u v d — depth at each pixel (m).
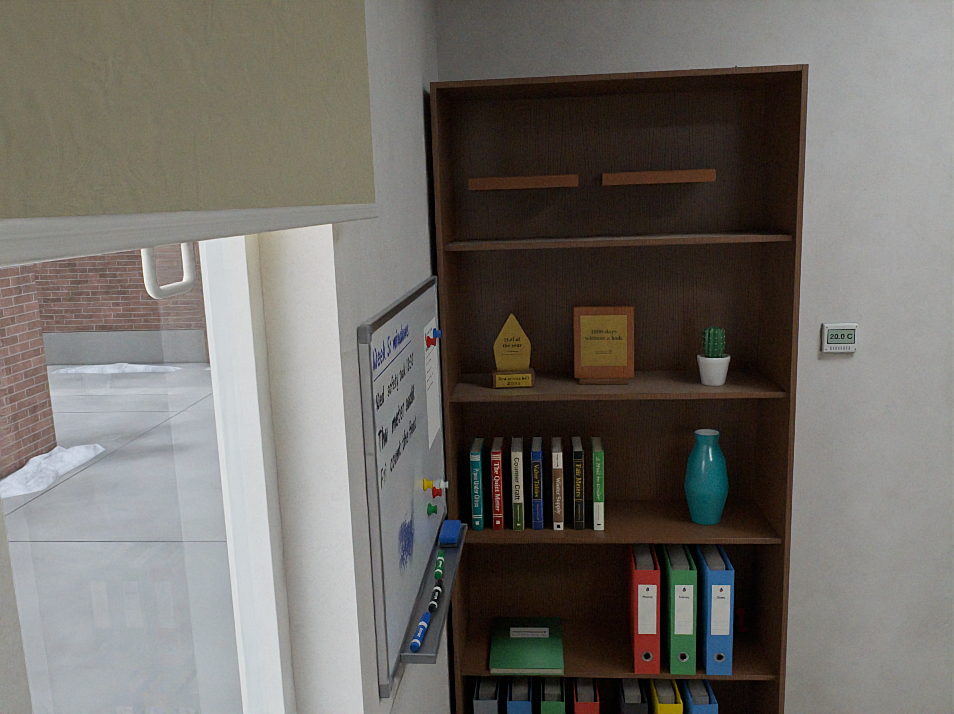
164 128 0.559
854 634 2.665
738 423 2.551
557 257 2.504
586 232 2.483
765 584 2.475
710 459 2.358
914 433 2.529
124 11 0.508
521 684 2.563
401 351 1.675
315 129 0.927
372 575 1.428
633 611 2.417
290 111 0.837
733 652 2.498
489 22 2.413
